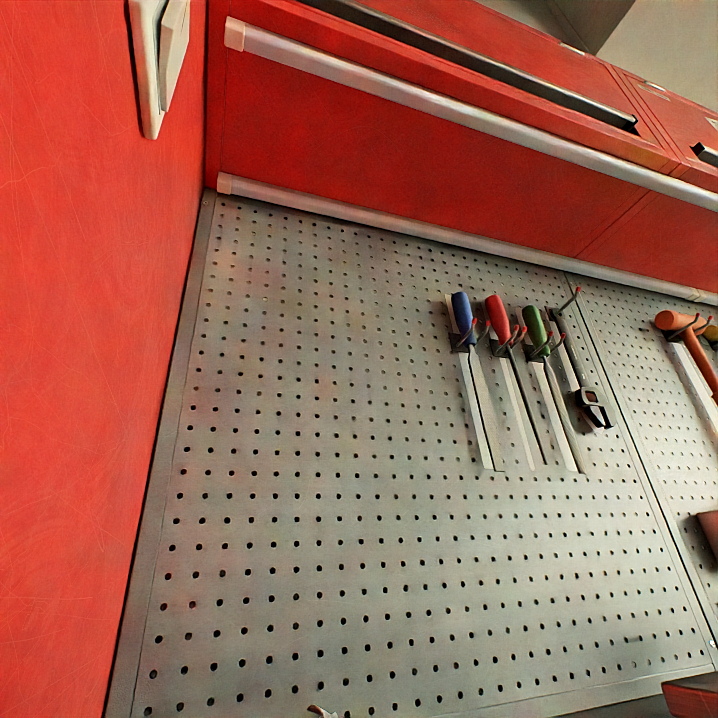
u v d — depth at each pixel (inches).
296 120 22.63
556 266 33.47
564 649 19.95
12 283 4.79
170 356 19.80
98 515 9.87
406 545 18.95
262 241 25.15
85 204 6.75
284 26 18.81
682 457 28.35
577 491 23.83
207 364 20.03
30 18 4.52
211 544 16.35
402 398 22.91
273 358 21.42
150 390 15.21
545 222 30.37
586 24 45.62
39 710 7.37
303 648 15.68
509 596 19.39
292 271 24.78
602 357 30.86
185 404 18.72
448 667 17.04
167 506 16.49
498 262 32.38
